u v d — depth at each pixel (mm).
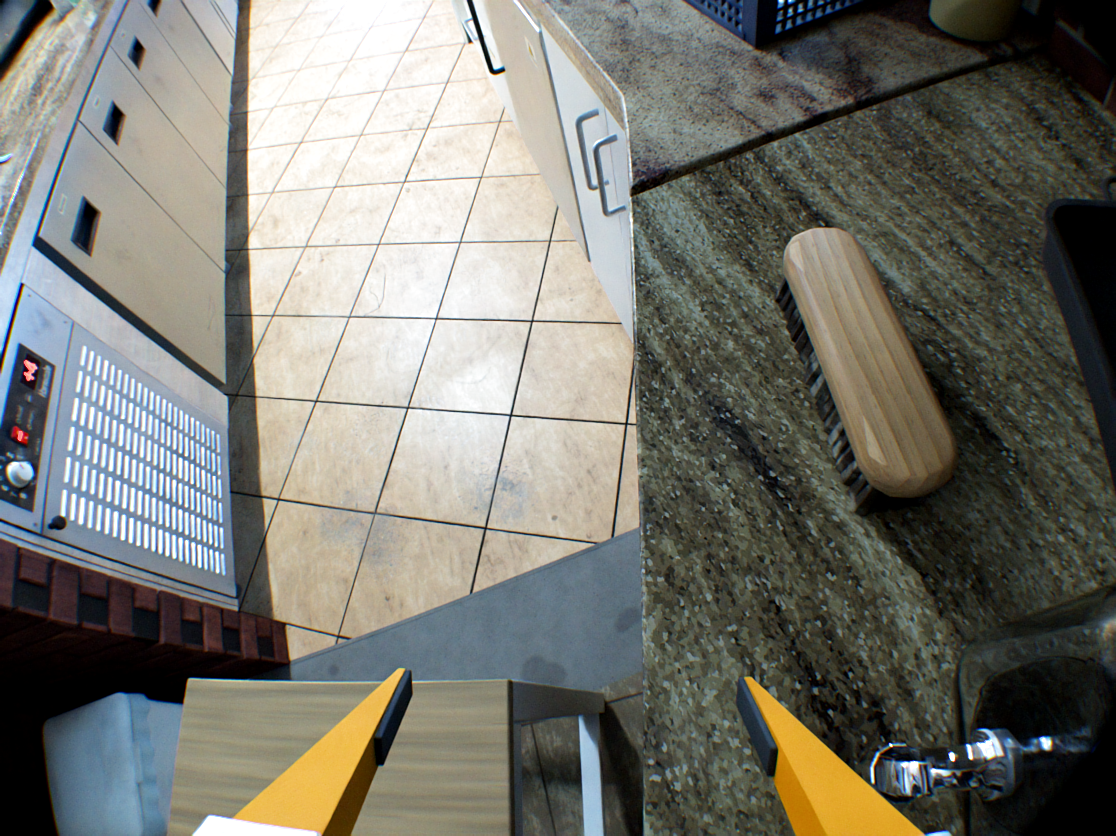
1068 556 316
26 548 766
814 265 380
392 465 1506
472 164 2033
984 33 534
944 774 200
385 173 2123
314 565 1417
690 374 437
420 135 2193
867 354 341
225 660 1143
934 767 212
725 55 617
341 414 1625
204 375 1488
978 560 330
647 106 600
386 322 1756
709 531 378
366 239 1964
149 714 952
